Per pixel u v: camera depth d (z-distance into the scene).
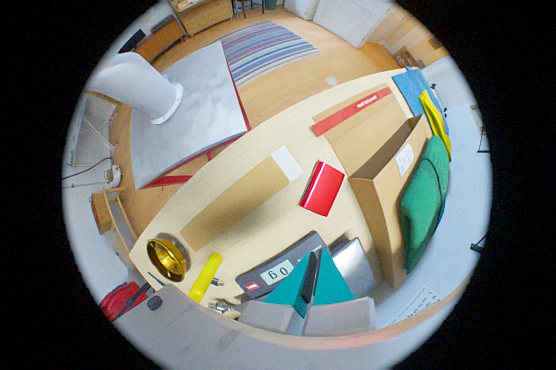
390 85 0.206
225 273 0.212
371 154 0.212
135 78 0.069
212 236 0.184
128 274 0.537
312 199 0.193
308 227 0.215
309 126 0.201
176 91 0.197
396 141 0.216
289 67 1.004
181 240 0.200
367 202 0.190
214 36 0.862
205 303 0.217
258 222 0.208
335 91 0.199
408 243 0.152
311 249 0.196
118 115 0.799
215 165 0.196
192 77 0.210
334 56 1.014
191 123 0.223
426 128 0.153
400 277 0.182
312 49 0.987
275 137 0.199
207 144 0.231
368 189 0.168
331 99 0.200
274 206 0.208
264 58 0.971
